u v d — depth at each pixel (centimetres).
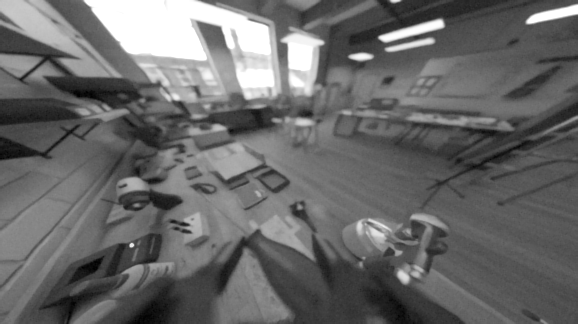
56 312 21.5
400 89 527.1
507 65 238.3
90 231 32.8
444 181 114.8
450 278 74.2
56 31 94.0
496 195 127.6
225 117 365.9
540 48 211.6
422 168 174.2
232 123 375.8
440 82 306.2
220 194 47.4
